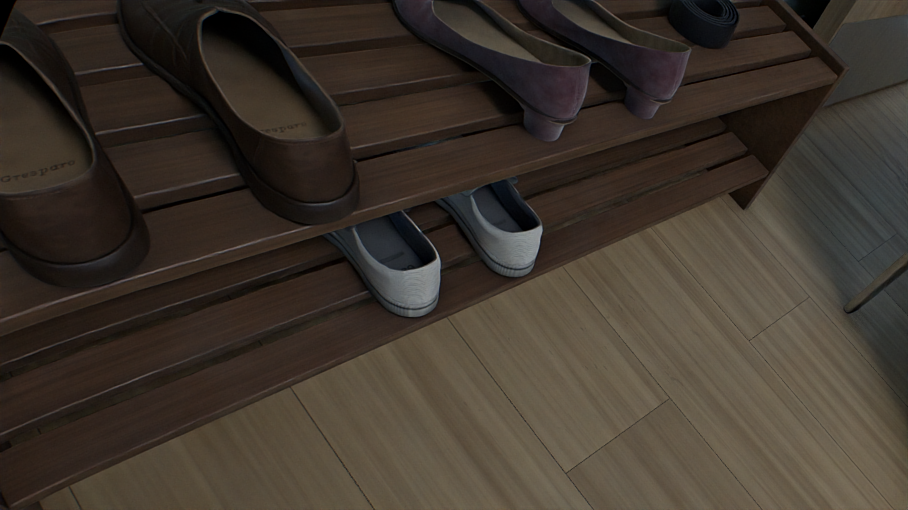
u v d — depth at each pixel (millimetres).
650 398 796
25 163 313
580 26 578
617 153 868
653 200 849
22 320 299
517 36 545
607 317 834
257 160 353
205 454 550
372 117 459
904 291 1179
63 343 463
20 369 518
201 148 385
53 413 438
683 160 926
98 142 339
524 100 493
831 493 845
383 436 627
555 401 734
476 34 547
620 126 583
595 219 782
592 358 789
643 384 803
